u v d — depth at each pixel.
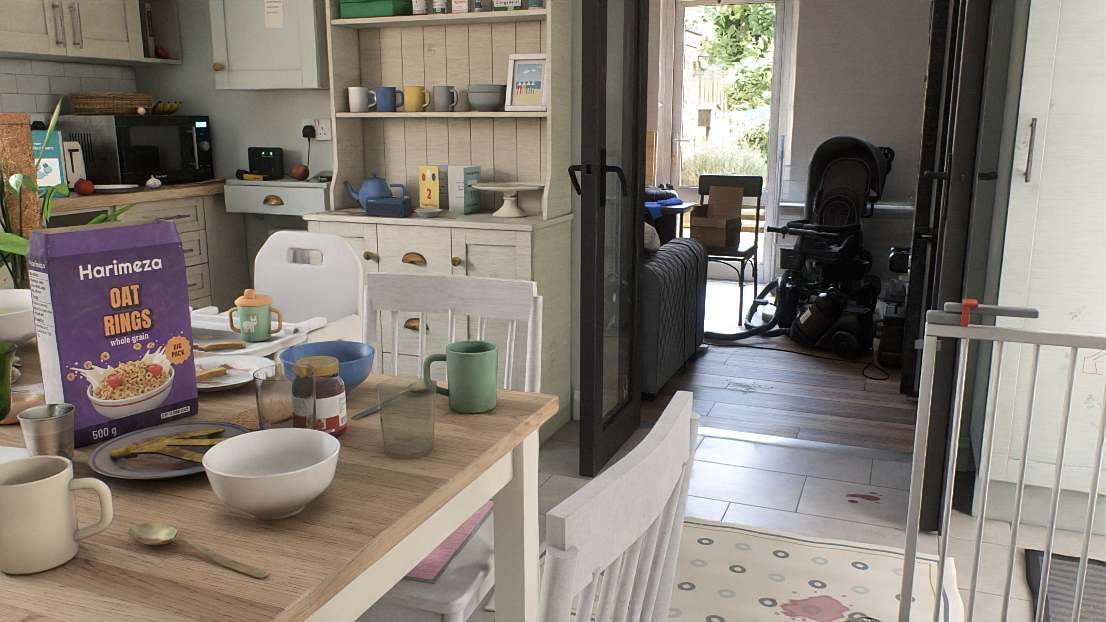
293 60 3.468
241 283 3.982
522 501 1.391
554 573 0.697
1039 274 2.422
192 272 3.702
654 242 3.732
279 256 2.230
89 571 0.871
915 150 5.765
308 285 2.204
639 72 3.070
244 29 3.525
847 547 2.463
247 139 3.882
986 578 2.316
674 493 0.988
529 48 3.275
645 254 3.921
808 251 5.202
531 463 1.408
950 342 2.432
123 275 1.213
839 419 3.534
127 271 1.217
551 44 3.051
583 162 2.727
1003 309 1.639
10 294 1.793
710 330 5.008
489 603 2.183
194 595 0.827
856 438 3.324
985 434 2.550
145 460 1.139
